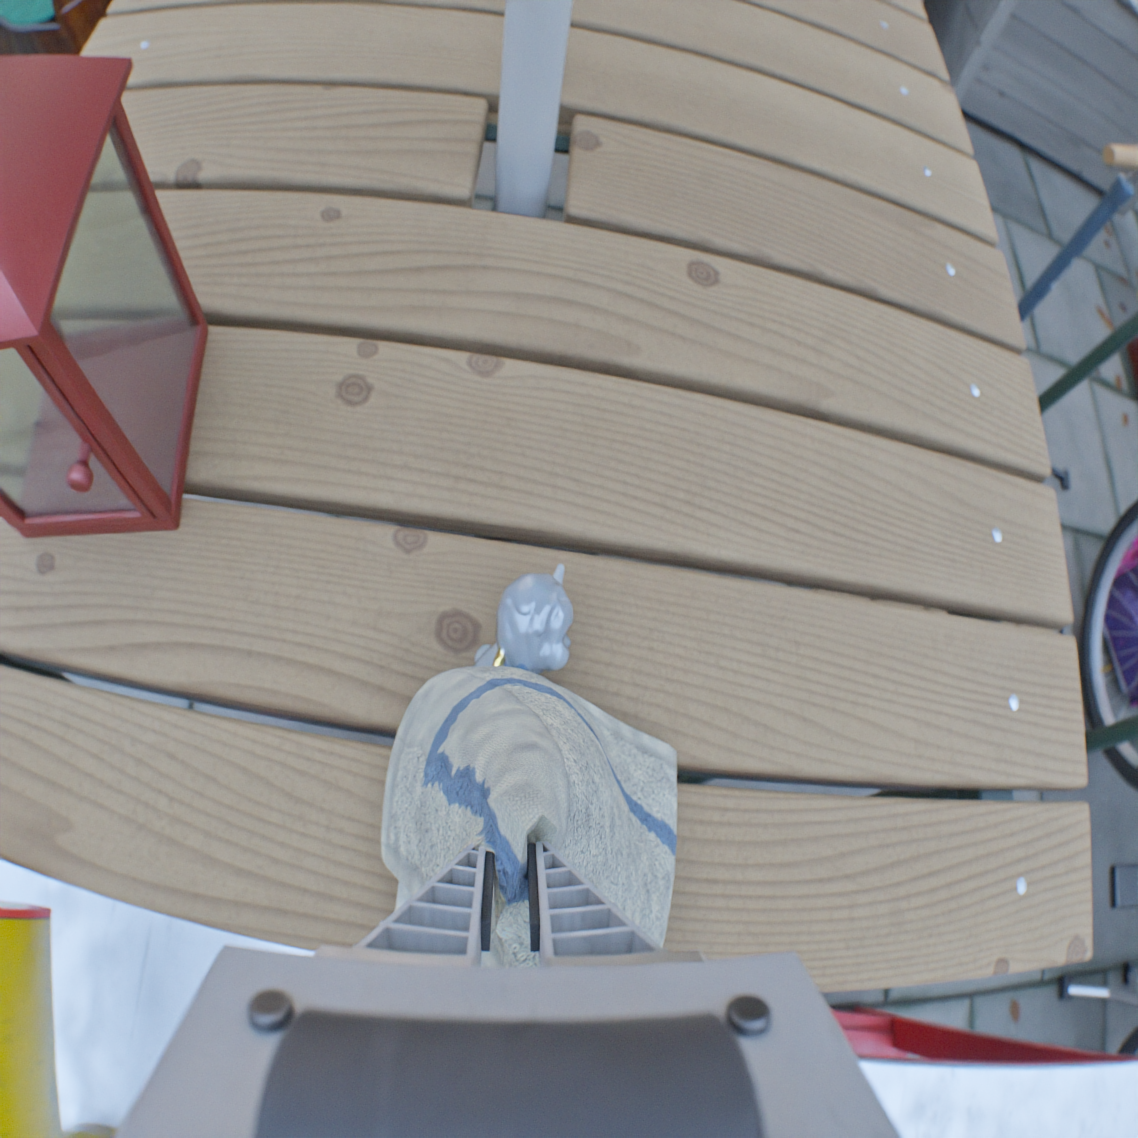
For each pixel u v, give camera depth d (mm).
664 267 409
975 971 318
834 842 328
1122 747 1085
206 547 327
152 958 382
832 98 496
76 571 314
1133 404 1494
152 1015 372
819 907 319
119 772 292
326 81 429
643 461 370
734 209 432
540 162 413
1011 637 374
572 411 373
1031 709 364
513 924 157
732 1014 80
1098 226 949
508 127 391
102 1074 354
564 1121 50
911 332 426
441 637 331
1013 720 360
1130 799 1175
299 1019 58
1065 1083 427
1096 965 1068
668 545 360
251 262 375
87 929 379
